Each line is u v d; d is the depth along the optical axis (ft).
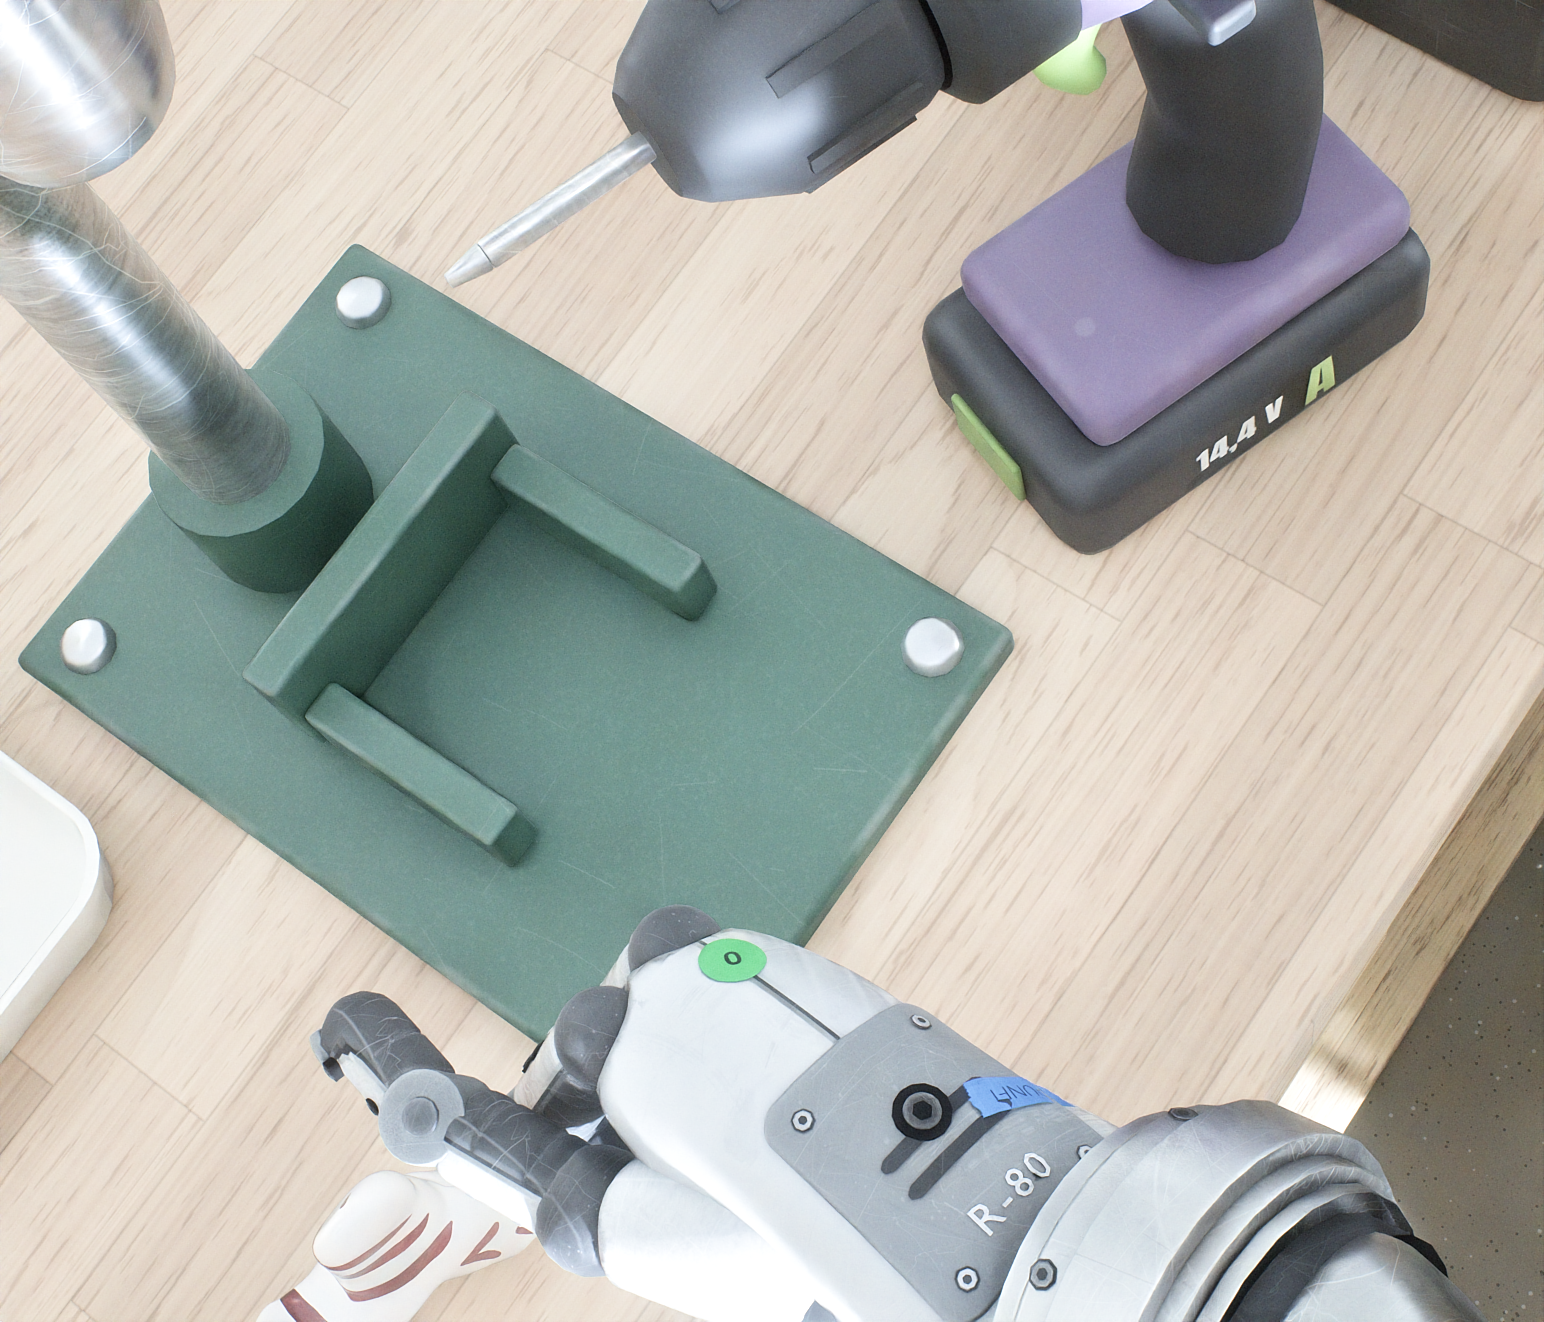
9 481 2.238
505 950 1.938
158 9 1.204
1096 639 1.984
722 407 2.129
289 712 1.959
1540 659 1.911
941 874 1.935
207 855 2.061
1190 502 2.014
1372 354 1.985
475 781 1.920
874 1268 1.058
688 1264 1.098
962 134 2.186
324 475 2.002
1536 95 2.067
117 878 2.068
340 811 2.009
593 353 2.173
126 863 2.072
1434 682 1.918
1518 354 2.008
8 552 2.210
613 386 2.157
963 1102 1.087
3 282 1.658
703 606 2.005
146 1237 1.946
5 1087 2.016
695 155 1.364
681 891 1.929
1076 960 1.889
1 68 1.122
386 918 1.967
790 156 1.366
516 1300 1.872
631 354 2.166
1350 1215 0.999
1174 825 1.915
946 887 1.930
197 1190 1.953
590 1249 1.132
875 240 2.162
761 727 1.968
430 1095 1.175
